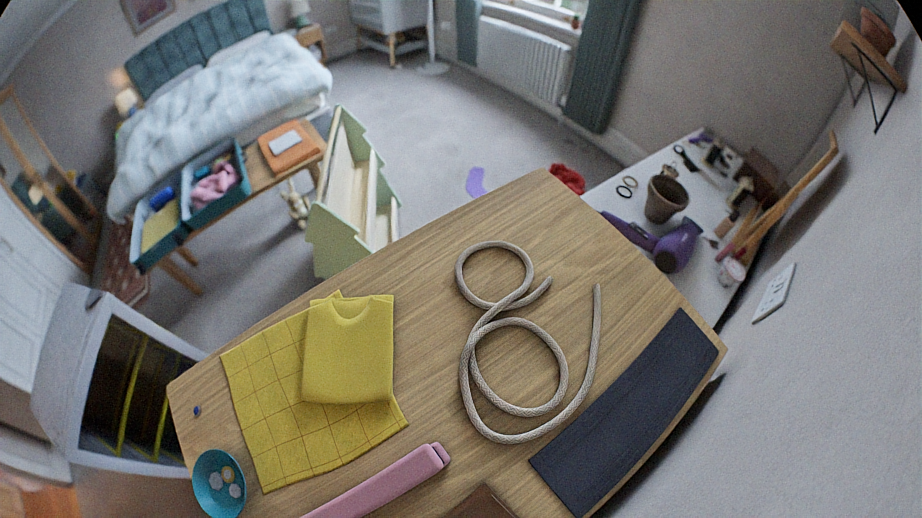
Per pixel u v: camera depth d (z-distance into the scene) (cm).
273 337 40.7
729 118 110.0
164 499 91.3
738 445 21.0
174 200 118.8
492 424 35.3
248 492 30.2
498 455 33.4
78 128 140.5
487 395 36.1
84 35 77.7
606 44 138.6
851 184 24.6
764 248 68.8
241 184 113.0
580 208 51.5
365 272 45.8
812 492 8.1
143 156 114.8
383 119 220.9
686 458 28.1
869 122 18.7
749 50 76.5
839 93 44.9
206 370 38.1
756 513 11.8
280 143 135.8
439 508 30.5
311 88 148.6
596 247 47.4
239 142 150.7
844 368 12.3
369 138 208.4
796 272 35.5
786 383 20.5
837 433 9.2
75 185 152.3
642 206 72.3
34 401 32.1
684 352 38.0
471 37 222.6
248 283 150.9
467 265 46.1
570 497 30.2
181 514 89.3
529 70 196.6
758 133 99.3
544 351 39.5
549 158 193.6
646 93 145.8
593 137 200.2
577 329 40.8
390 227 156.9
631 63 140.5
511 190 53.6
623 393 35.9
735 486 16.5
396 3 216.2
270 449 33.2
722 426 26.8
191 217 105.3
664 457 33.1
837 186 31.6
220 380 37.5
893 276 8.8
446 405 36.5
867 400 7.6
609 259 46.3
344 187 113.3
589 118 185.5
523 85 211.6
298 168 129.7
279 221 171.8
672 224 69.5
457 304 43.0
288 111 157.1
